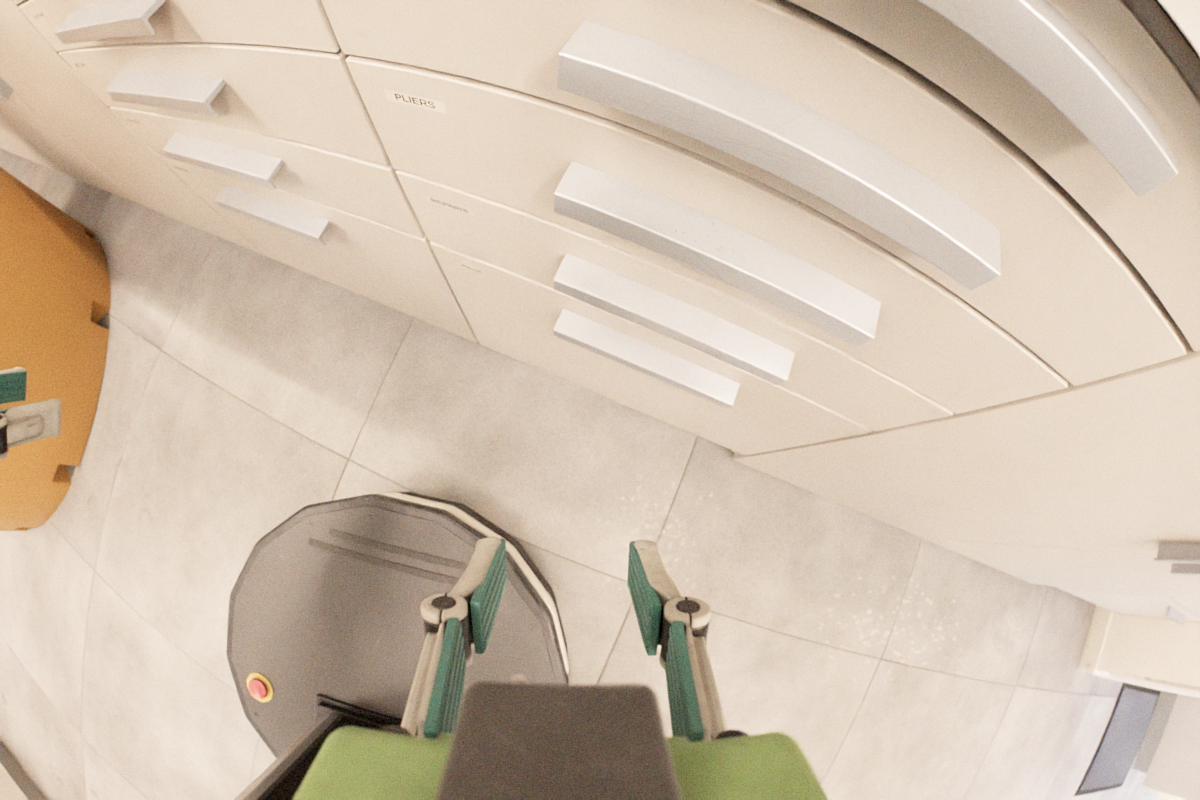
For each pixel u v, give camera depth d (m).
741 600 0.861
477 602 0.160
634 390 0.688
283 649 0.540
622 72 0.151
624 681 0.816
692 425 0.751
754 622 0.854
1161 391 0.157
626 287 0.365
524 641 0.577
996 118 0.113
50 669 0.634
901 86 0.126
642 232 0.252
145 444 0.802
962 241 0.152
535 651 0.576
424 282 0.582
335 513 0.585
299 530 0.575
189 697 0.709
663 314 0.363
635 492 0.883
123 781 0.607
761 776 0.067
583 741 0.057
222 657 0.742
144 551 0.758
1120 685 0.878
